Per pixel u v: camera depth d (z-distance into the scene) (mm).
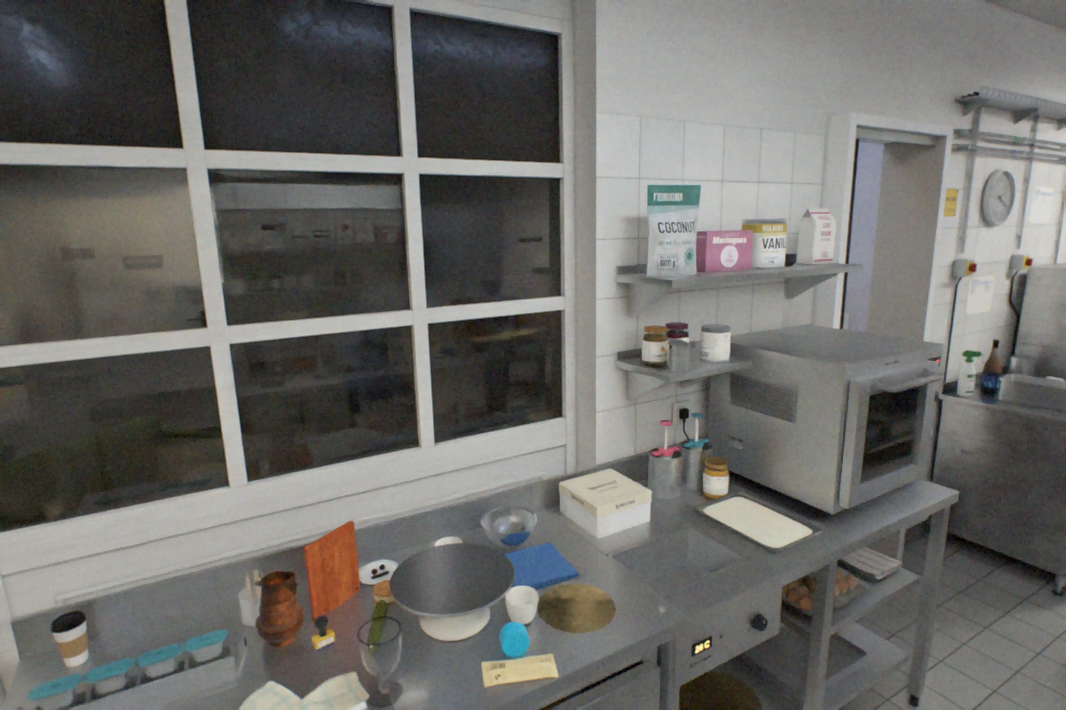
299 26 1550
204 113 1478
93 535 1491
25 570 1440
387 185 1741
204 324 5445
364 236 1733
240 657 1337
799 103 2338
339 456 1808
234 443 1622
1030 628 2680
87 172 5122
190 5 1425
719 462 2058
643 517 1902
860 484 1889
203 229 1498
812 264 2271
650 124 1990
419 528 1792
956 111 2916
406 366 6822
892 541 3200
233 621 1462
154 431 5178
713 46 2070
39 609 1468
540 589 1570
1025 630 2668
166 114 1439
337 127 1640
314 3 1558
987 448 3080
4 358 1344
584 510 1862
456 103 1797
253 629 1431
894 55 2592
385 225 1759
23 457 3567
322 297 1703
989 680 2383
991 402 3077
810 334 2266
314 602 1444
